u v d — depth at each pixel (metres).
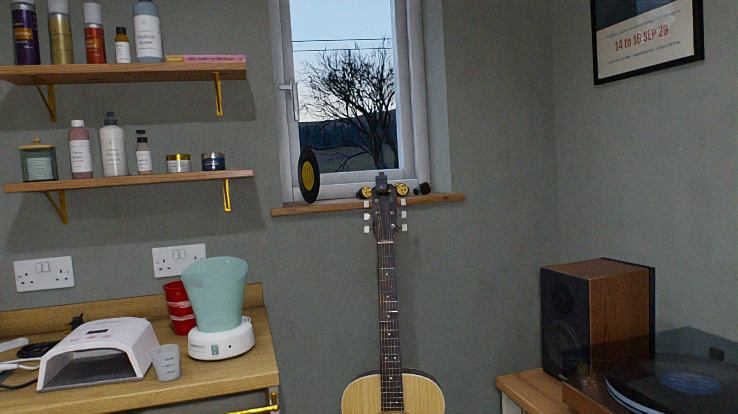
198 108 1.384
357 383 1.324
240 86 1.409
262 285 1.464
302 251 1.489
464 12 1.573
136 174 1.310
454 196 1.580
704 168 1.147
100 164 1.327
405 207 1.565
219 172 1.267
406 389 1.308
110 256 1.349
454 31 1.568
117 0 1.310
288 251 1.478
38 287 1.299
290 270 1.483
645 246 1.342
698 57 1.117
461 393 1.664
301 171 1.569
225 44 1.390
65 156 1.303
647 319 1.133
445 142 1.615
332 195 1.674
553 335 1.183
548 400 1.092
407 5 1.708
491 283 1.665
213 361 1.039
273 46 1.589
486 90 1.611
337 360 1.541
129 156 1.345
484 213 1.640
